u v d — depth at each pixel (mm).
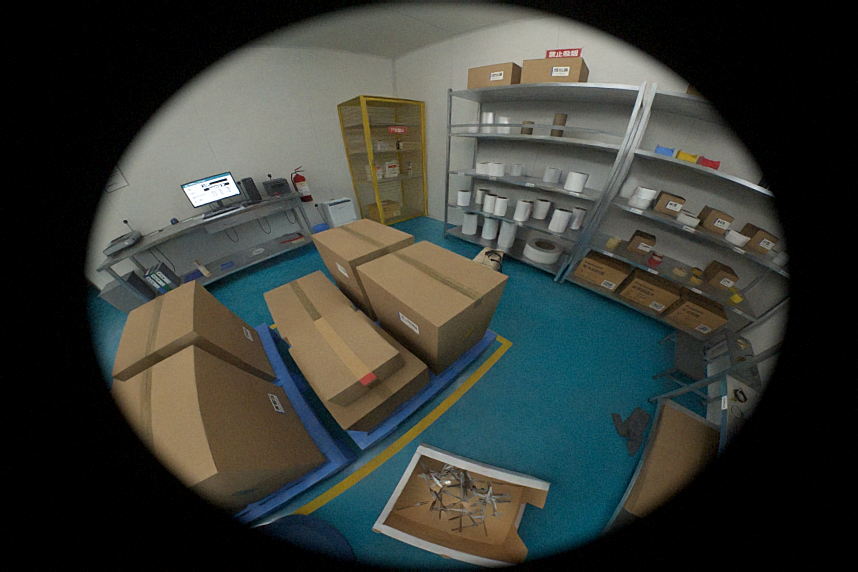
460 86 1629
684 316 1210
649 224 1383
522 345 1307
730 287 999
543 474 682
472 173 1804
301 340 682
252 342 987
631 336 1318
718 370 910
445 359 892
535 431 860
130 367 375
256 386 679
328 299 1073
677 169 1007
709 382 593
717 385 837
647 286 1347
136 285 1217
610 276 1537
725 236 820
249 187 1546
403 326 855
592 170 1459
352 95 1854
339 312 802
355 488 639
